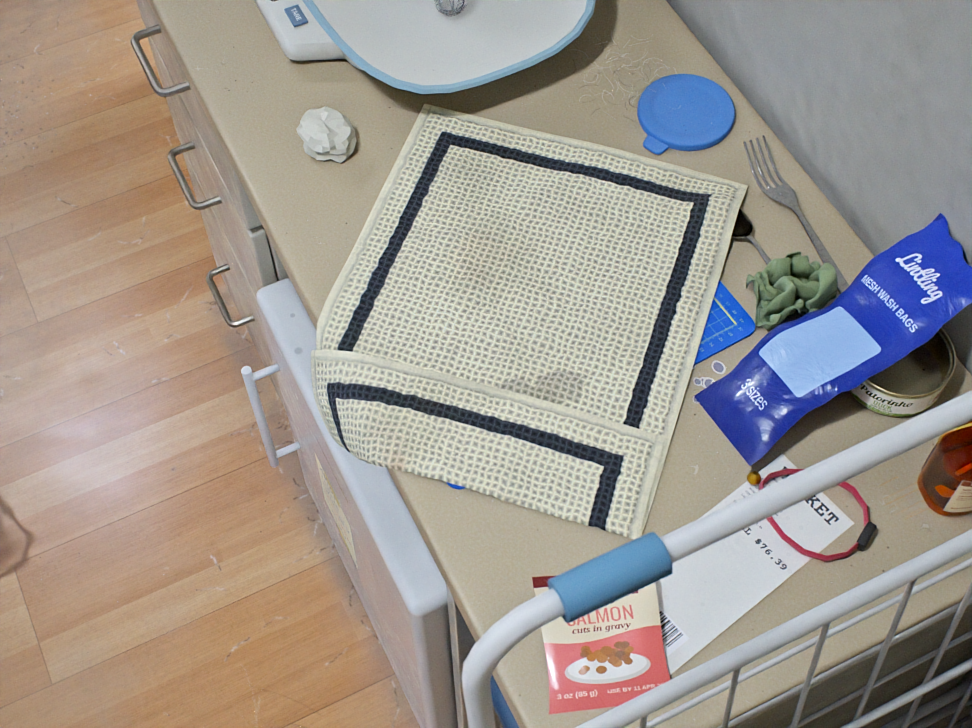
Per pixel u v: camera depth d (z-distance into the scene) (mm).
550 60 1277
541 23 1225
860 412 1065
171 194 2226
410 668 1503
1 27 2442
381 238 1160
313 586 1848
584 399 1066
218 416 1995
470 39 1221
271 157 1215
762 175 1194
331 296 1123
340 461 1371
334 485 1489
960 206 1031
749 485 1031
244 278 1682
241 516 1906
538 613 593
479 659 601
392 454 1042
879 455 634
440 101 1250
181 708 1757
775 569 993
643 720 811
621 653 945
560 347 1093
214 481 1937
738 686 946
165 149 2280
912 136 1053
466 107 1246
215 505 1916
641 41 1289
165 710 1756
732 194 1175
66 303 2109
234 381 2028
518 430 1049
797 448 1048
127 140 2292
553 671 943
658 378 1076
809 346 1037
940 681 992
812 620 818
